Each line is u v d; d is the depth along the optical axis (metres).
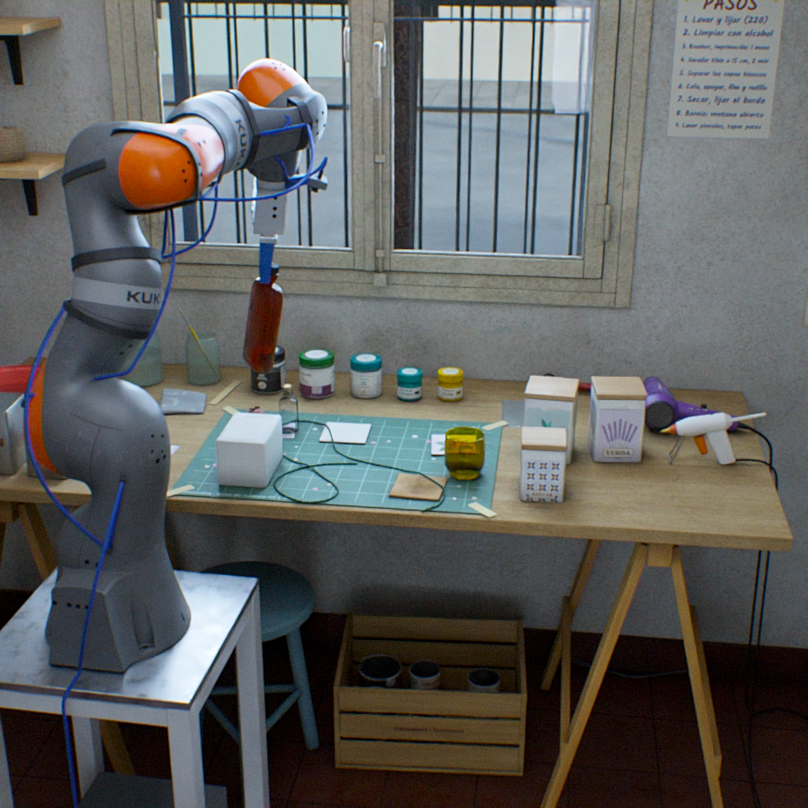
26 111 2.762
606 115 2.574
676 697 2.980
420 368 2.866
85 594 1.882
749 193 2.614
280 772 2.720
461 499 2.253
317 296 2.833
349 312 2.838
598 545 2.833
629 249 2.682
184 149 1.827
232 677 3.055
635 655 3.063
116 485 1.861
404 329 2.835
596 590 3.023
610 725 2.878
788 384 2.760
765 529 2.152
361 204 2.717
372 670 2.940
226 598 2.137
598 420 2.375
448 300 2.794
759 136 2.566
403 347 2.852
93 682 1.906
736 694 2.991
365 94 2.621
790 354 2.733
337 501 2.245
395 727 2.684
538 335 2.796
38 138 2.782
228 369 2.891
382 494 2.271
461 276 2.756
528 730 2.860
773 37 2.490
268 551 3.108
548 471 2.224
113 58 2.678
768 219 2.629
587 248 2.685
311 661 3.120
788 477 2.843
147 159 1.804
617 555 2.979
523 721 2.656
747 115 2.553
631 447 2.394
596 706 2.946
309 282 2.811
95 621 1.898
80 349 1.863
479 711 2.654
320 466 2.385
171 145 1.817
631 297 2.734
